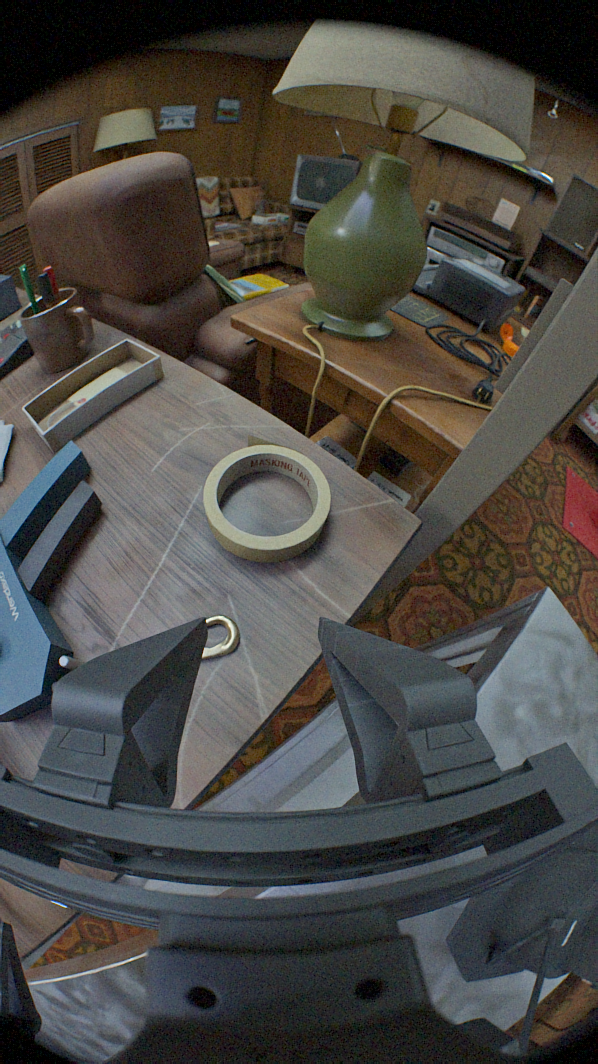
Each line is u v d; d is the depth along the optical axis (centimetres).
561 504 140.1
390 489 81.1
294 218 154.5
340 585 26.0
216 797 66.2
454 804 5.3
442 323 52.6
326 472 30.0
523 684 25.4
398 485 89.6
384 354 43.2
